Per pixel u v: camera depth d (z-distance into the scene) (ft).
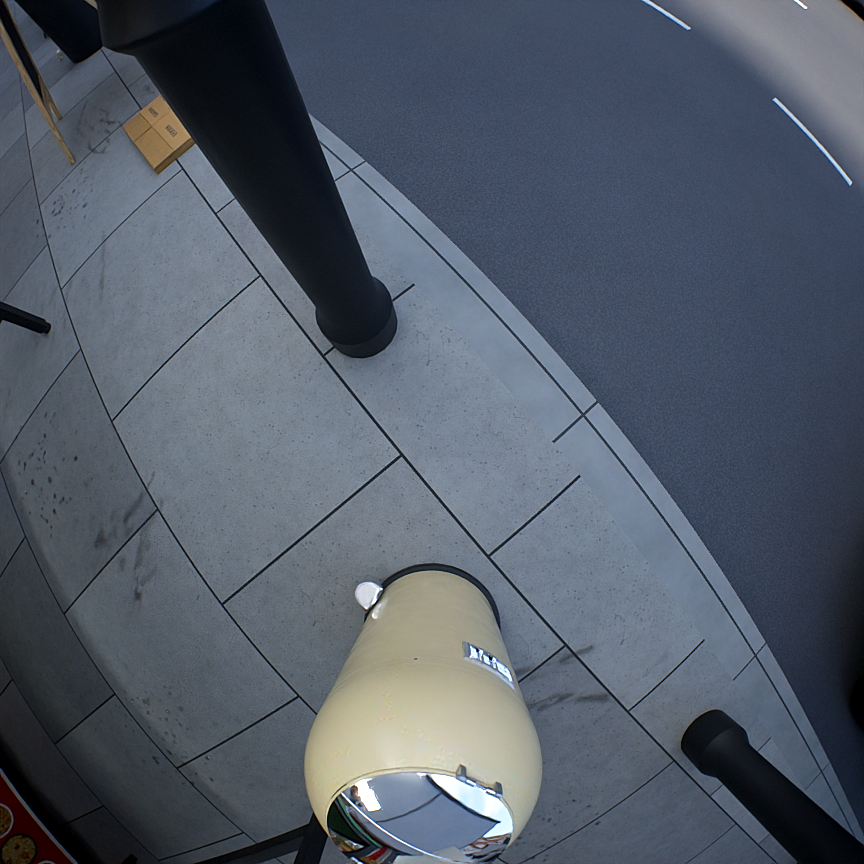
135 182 3.082
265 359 2.844
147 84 3.302
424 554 2.690
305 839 1.696
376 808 0.804
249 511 2.719
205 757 2.457
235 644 2.599
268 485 2.740
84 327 2.896
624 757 2.473
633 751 2.478
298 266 1.595
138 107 3.244
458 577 2.555
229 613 2.628
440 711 1.035
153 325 2.886
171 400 2.812
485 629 1.818
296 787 2.443
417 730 0.969
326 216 1.362
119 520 2.699
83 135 3.231
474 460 2.761
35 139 3.294
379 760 0.895
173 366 2.843
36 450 2.762
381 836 0.770
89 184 3.109
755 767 1.710
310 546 2.693
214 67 0.593
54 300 2.939
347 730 1.003
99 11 0.361
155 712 2.499
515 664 2.594
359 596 2.445
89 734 2.425
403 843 0.757
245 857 1.701
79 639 2.559
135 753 2.426
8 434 2.779
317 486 2.741
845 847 0.735
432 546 2.696
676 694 2.537
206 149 0.858
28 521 2.681
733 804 2.338
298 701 2.551
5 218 3.118
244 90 0.697
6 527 2.667
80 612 2.593
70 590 2.615
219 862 1.696
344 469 2.754
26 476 2.732
